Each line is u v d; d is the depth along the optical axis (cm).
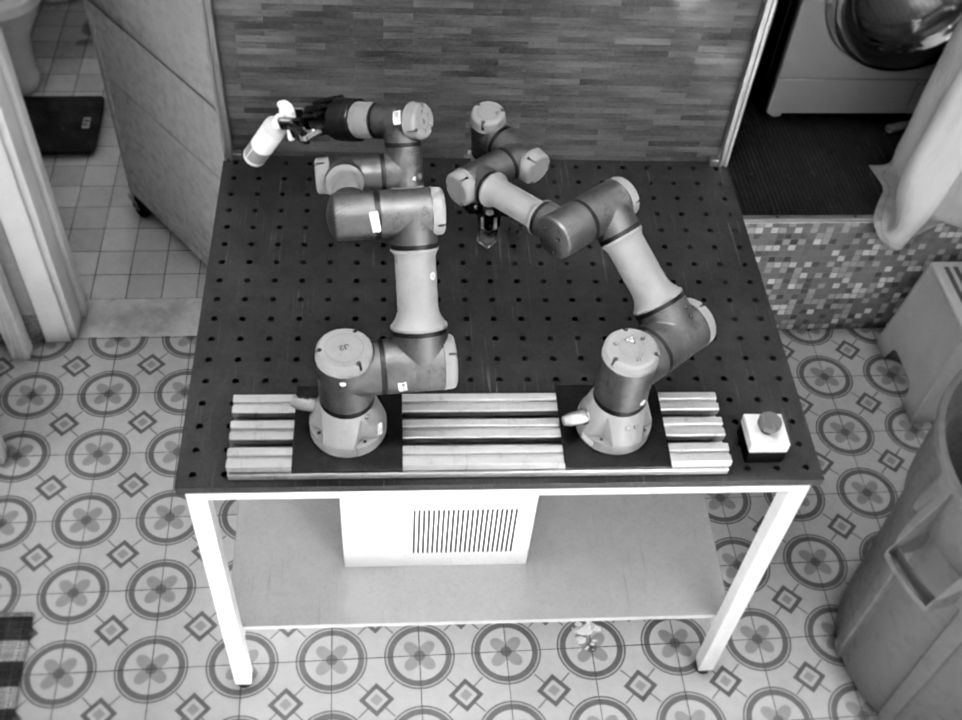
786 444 186.1
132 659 245.2
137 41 271.6
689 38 218.1
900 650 229.8
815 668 254.8
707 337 179.8
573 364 201.7
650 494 256.0
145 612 252.8
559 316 209.4
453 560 238.7
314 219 222.5
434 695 244.4
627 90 226.9
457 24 212.5
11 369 296.3
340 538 242.9
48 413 287.7
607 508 252.7
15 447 280.0
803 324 323.9
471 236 222.3
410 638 253.0
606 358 171.1
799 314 320.2
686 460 184.1
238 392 192.3
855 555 275.6
